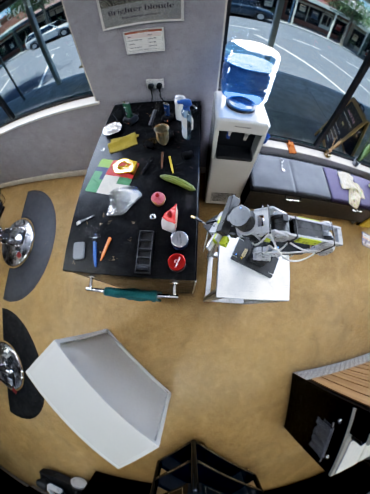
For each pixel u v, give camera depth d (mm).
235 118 922
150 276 818
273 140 1540
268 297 837
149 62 848
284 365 1446
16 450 936
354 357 1417
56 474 862
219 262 881
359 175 1595
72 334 1509
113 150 1008
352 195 1398
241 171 1350
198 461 892
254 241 587
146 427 779
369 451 433
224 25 591
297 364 1442
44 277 1648
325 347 1473
